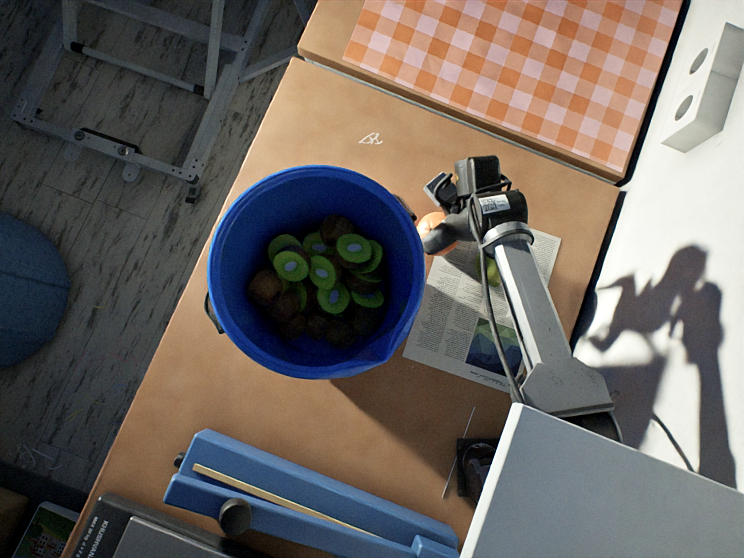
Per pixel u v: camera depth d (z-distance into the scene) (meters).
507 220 0.602
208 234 1.818
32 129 1.757
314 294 0.815
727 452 0.498
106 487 0.843
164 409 0.866
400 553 0.727
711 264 0.637
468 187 0.684
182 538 0.783
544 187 0.961
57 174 1.817
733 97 0.739
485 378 0.904
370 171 0.946
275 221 0.770
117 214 1.809
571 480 0.378
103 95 1.867
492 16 1.003
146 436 0.858
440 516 0.867
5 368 1.716
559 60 0.998
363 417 0.883
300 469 0.828
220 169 1.854
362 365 0.633
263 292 0.751
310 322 0.839
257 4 1.826
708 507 0.381
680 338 0.639
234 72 1.786
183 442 0.860
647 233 0.830
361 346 0.826
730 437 0.502
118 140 1.728
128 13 1.798
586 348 0.882
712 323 0.592
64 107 1.853
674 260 0.722
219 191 1.842
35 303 1.562
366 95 0.966
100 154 1.836
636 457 0.383
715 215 0.669
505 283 0.575
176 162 1.848
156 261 1.794
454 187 0.747
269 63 1.840
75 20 1.748
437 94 0.974
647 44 1.014
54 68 1.774
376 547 0.717
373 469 0.872
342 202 0.749
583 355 0.882
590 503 0.377
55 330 1.742
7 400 1.702
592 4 1.020
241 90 1.901
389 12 0.992
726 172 0.683
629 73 1.003
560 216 0.955
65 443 1.693
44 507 1.497
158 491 0.847
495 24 1.001
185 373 0.876
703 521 0.379
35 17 1.894
